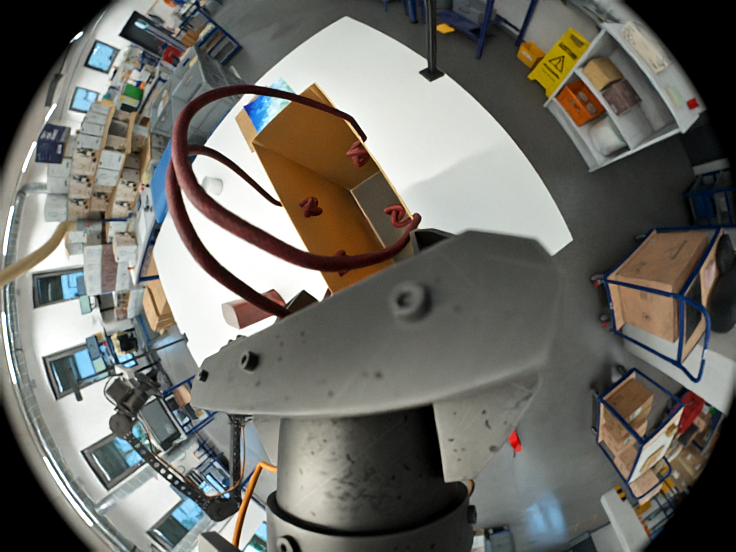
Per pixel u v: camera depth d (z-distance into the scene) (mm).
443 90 413
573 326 1108
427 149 467
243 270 696
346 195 342
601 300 996
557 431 1223
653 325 481
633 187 704
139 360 3014
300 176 202
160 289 1770
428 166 476
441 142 453
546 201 400
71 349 1418
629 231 806
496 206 447
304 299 117
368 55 435
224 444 2972
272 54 1341
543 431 1270
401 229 380
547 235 416
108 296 2739
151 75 878
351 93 483
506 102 964
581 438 1129
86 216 689
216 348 843
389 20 976
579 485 1127
